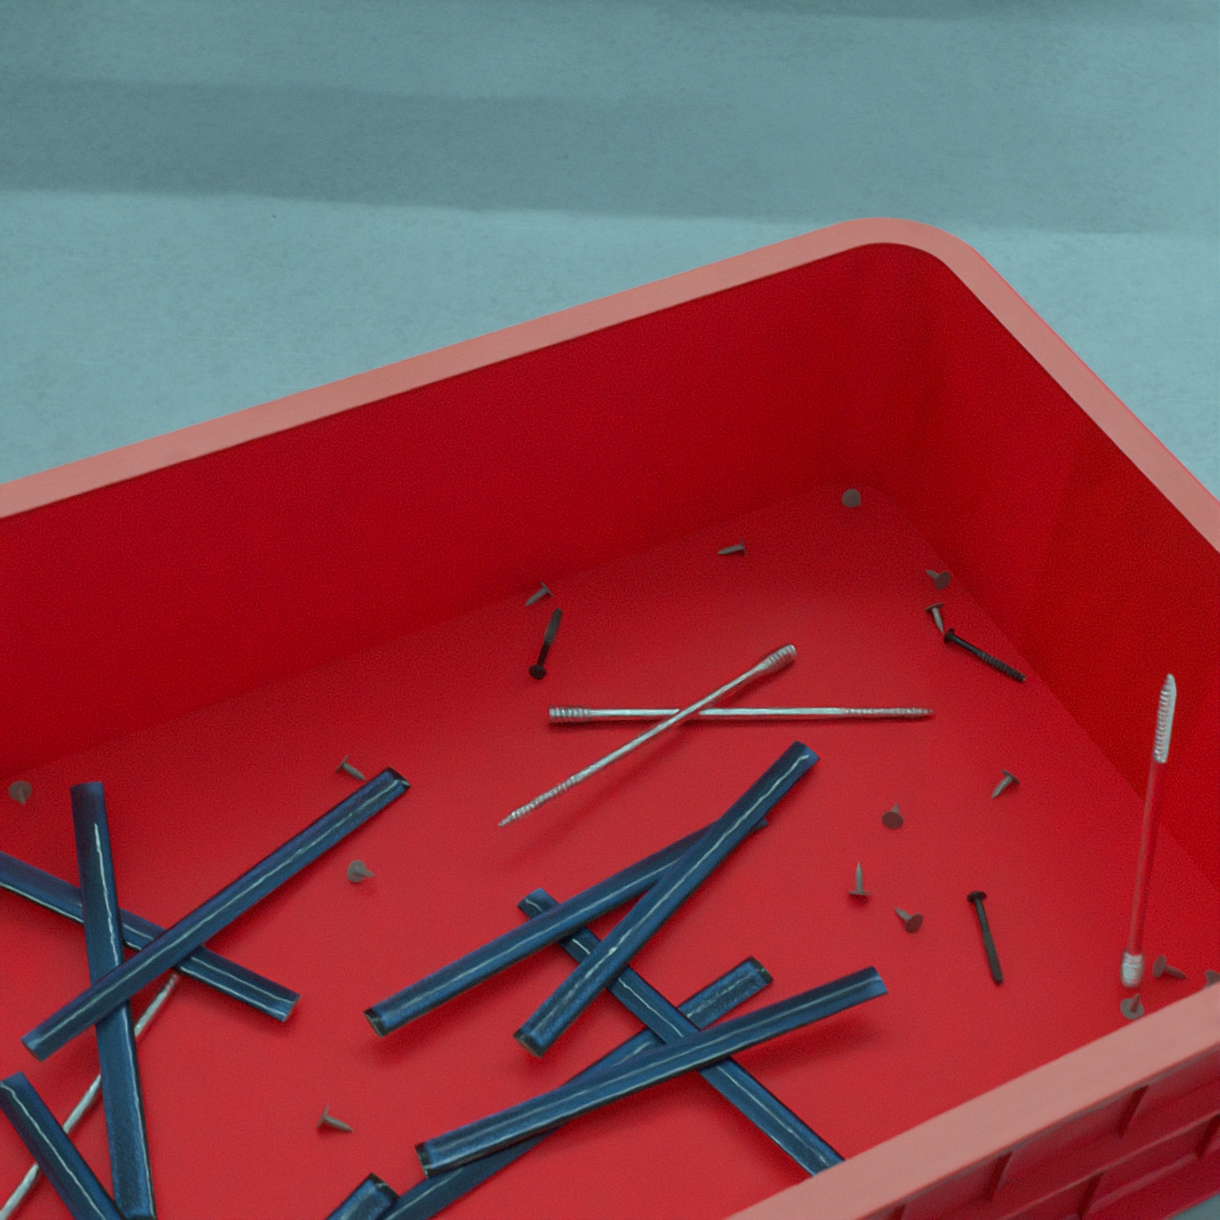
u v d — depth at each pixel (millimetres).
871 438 1053
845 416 1043
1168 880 924
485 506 963
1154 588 889
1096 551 919
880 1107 847
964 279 947
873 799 947
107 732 949
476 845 923
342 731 962
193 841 920
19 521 837
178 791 937
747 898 910
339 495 912
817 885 916
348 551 940
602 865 919
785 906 908
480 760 954
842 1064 859
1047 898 915
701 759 959
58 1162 807
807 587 1030
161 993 863
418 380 891
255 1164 822
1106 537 909
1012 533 977
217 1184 816
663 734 953
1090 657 951
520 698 978
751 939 896
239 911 883
